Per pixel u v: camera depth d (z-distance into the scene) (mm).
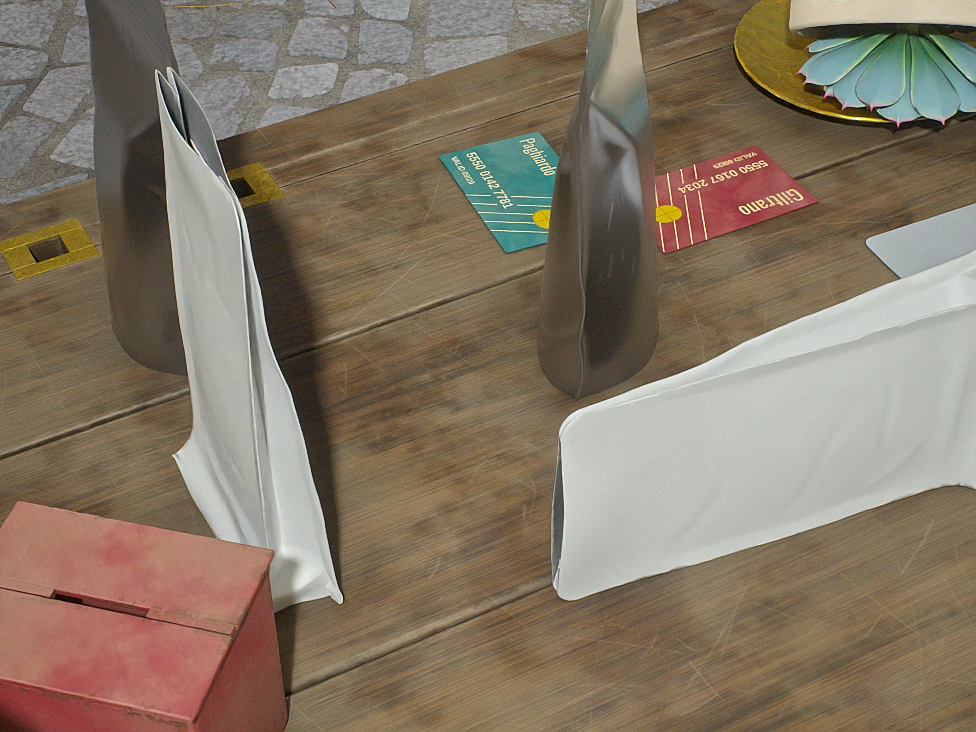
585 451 653
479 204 893
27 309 839
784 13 1007
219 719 586
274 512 683
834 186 902
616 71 723
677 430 665
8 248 872
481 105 960
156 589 597
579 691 671
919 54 916
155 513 742
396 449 767
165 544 612
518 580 712
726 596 705
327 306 838
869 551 721
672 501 689
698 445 674
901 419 708
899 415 706
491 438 772
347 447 769
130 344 809
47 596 595
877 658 681
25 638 582
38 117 2513
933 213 885
